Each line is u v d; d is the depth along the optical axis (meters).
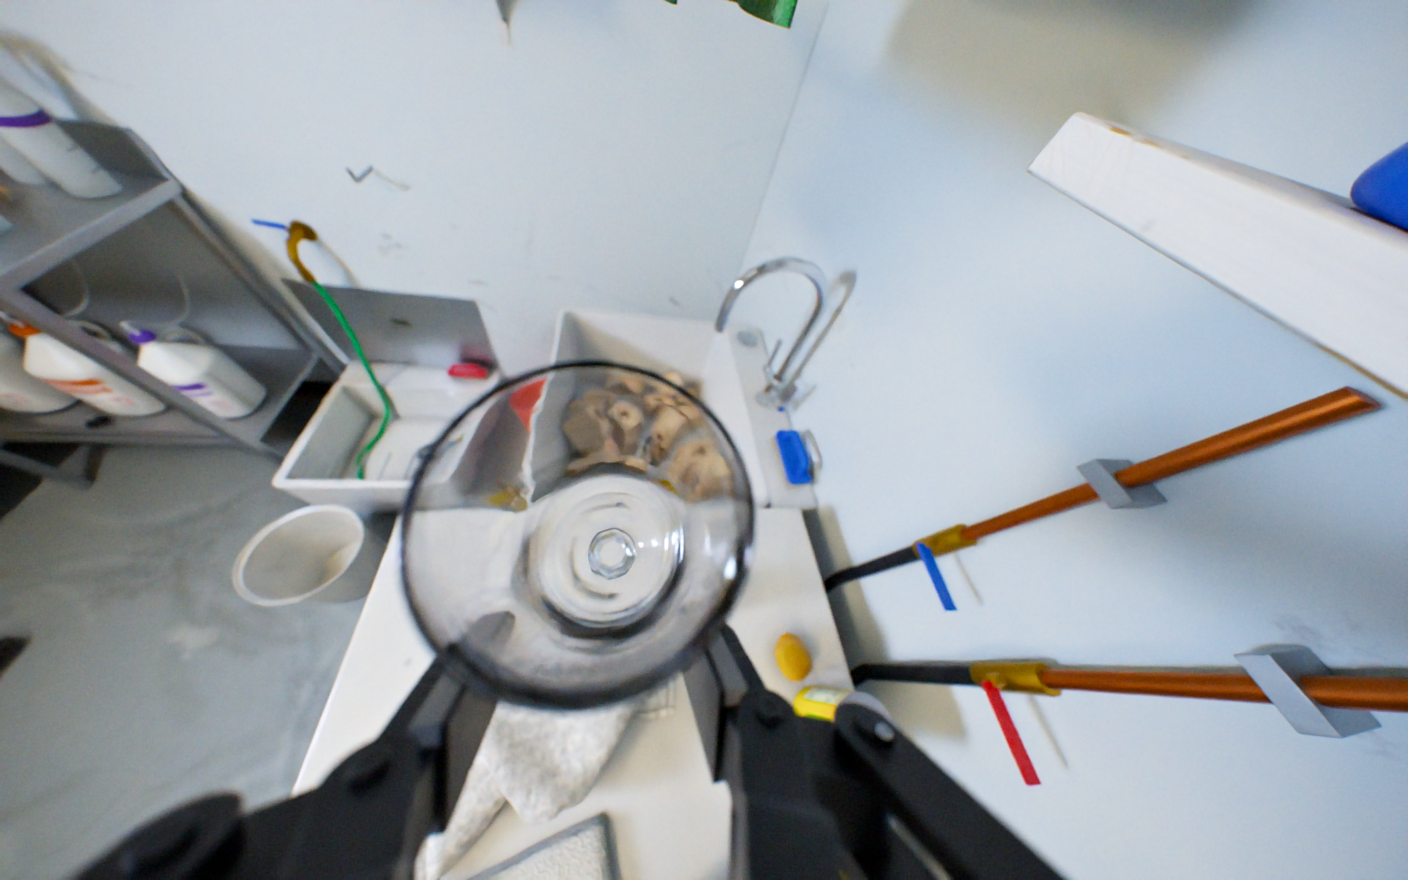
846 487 0.637
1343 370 0.204
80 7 0.653
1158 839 0.268
